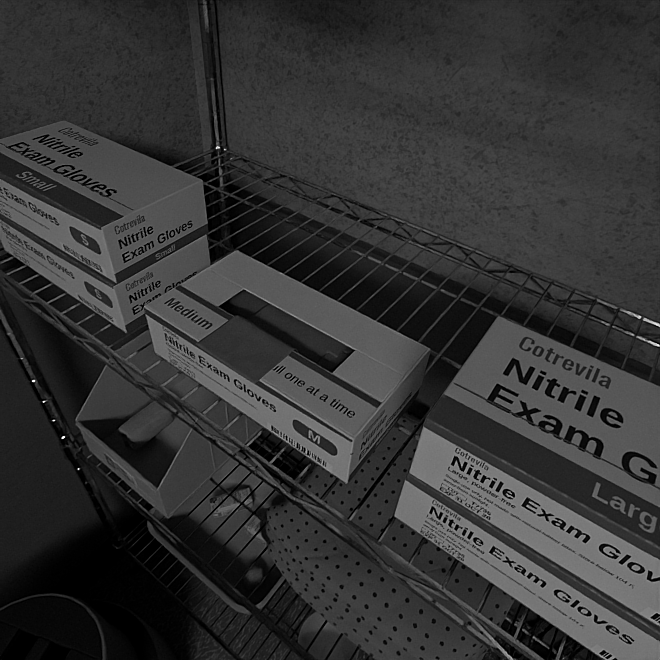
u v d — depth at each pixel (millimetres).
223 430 449
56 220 491
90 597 1251
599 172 567
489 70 579
